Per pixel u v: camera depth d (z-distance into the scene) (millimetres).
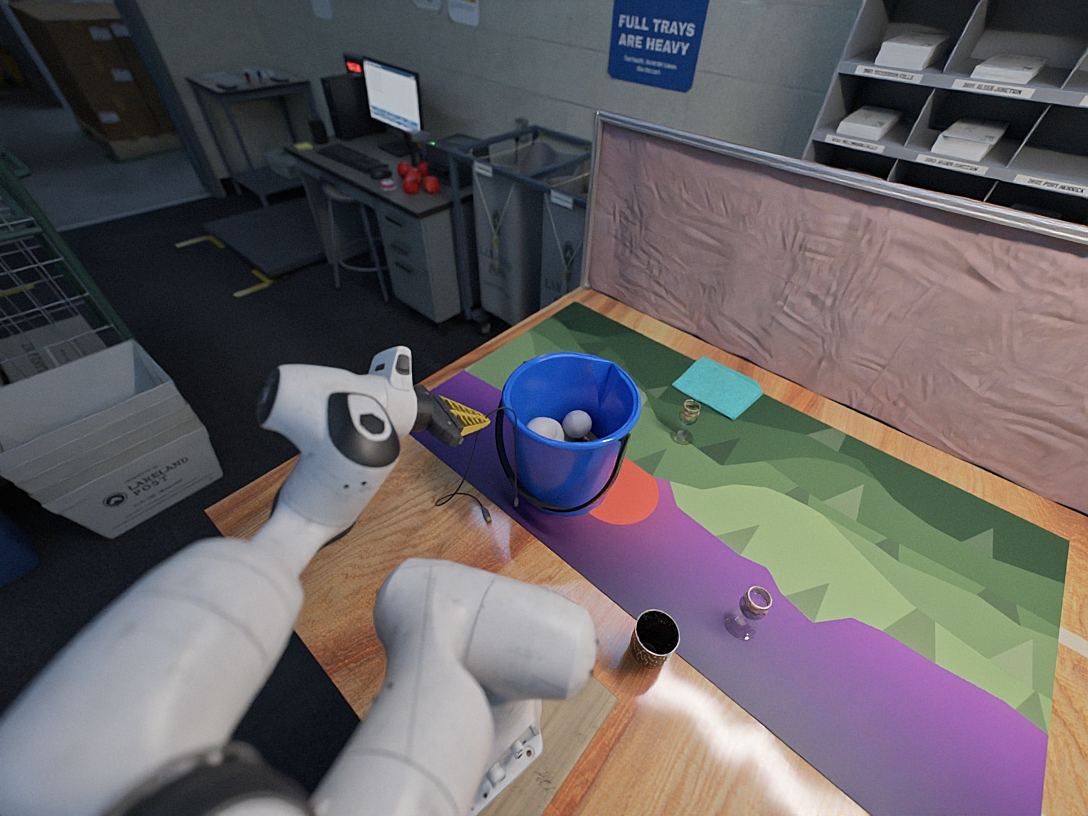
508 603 514
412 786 339
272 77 3465
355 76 2692
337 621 886
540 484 985
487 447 1188
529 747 743
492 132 2621
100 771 250
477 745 394
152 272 3116
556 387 1083
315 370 579
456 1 2356
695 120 1893
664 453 1193
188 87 3515
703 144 1214
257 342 2652
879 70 1234
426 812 333
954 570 998
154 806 229
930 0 1328
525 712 691
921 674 856
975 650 889
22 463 1471
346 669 830
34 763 242
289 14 3307
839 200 1105
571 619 512
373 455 535
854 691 832
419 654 441
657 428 1253
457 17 2398
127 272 3104
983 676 858
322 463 528
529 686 491
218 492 1960
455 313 2676
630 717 794
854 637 895
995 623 925
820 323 1274
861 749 774
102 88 4146
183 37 3379
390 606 515
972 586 976
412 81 2407
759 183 1194
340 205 3071
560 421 1155
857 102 1527
